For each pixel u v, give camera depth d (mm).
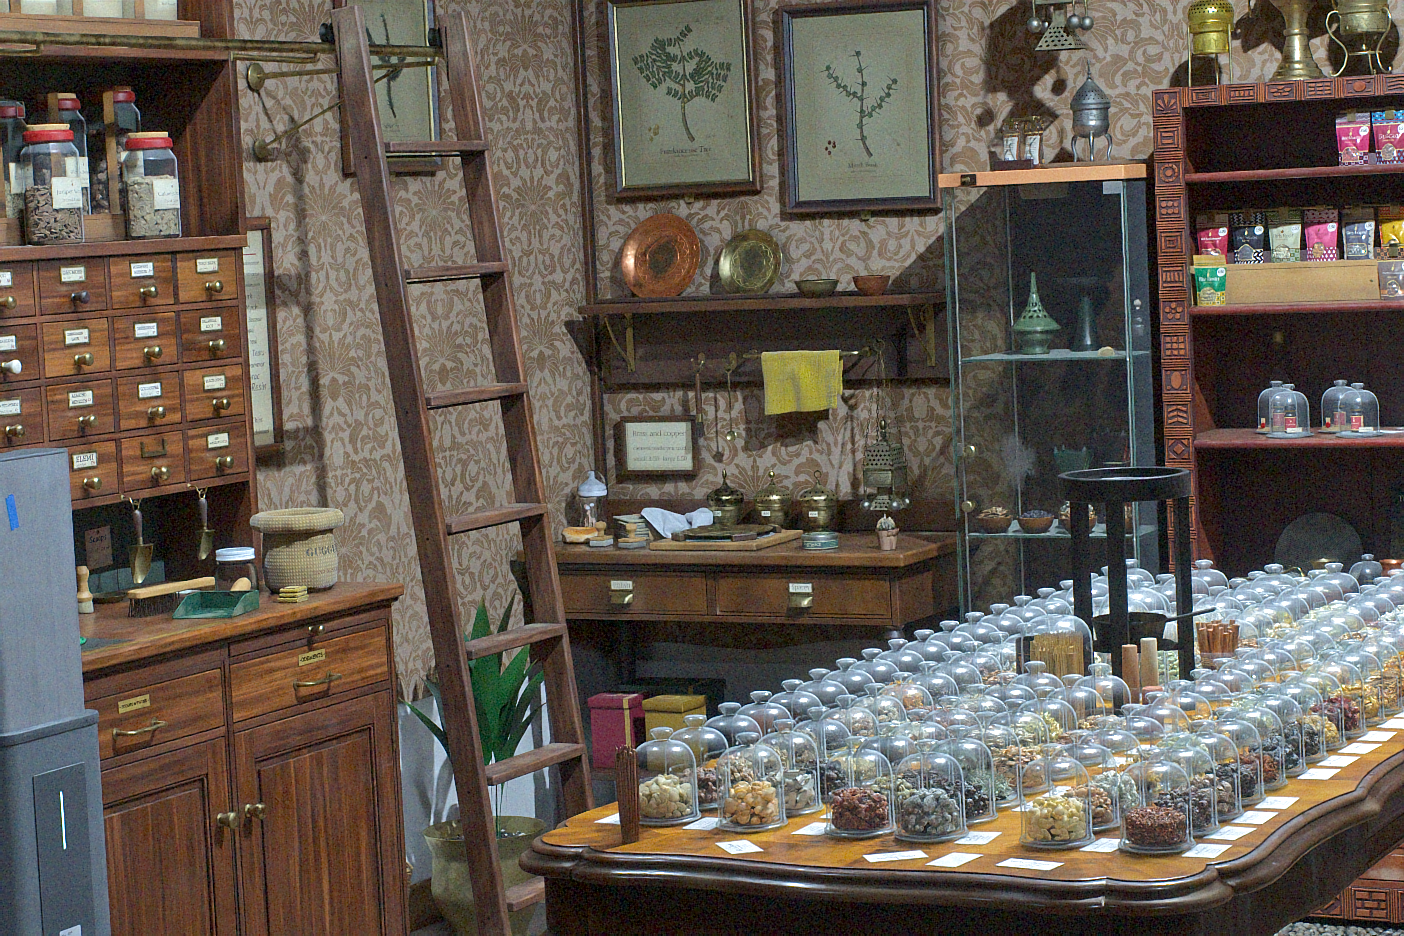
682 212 7672
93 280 5744
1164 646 4873
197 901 5527
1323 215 6756
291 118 6706
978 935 3886
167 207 5933
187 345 5988
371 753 6010
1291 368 6986
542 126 7626
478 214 6359
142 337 5865
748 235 7585
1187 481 4856
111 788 5313
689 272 7635
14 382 5555
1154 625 4873
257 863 5676
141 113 6196
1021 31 7224
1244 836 3986
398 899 6078
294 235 6712
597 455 7836
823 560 7074
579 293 7778
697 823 4232
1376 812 4235
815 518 7434
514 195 7508
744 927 4035
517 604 7511
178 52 5946
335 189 6847
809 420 7573
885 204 7391
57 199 5664
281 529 5918
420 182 7144
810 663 7637
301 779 5804
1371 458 6919
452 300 7265
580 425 7772
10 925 4453
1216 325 7054
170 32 5986
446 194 7244
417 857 7132
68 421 5680
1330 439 6648
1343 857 4417
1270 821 4070
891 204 7384
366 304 6957
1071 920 3819
